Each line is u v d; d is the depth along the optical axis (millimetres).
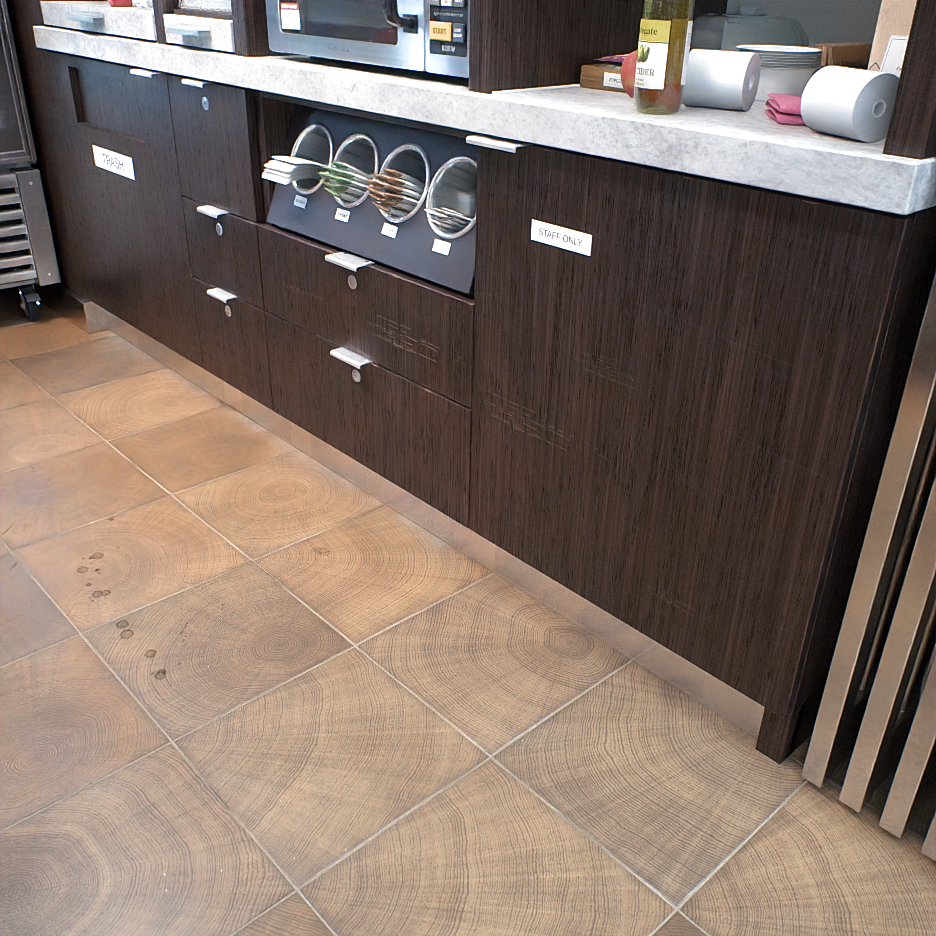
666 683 1438
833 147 944
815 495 1093
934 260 1005
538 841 1172
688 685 1406
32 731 1319
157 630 1524
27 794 1220
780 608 1182
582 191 1210
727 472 1178
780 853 1164
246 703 1380
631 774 1273
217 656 1470
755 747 1318
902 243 932
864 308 978
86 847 1149
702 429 1186
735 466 1165
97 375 2449
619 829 1191
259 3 1666
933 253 996
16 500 1878
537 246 1300
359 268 1636
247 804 1214
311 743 1311
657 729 1350
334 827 1184
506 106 1235
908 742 1115
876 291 963
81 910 1073
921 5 849
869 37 1404
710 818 1210
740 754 1310
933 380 958
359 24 1467
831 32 1443
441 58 1353
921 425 982
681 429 1211
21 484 1935
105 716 1349
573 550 1445
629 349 1234
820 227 986
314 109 1746
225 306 2057
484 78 1276
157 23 1894
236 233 1922
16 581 1635
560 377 1348
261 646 1494
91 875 1115
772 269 1043
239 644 1497
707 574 1256
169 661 1457
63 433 2147
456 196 1553
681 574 1291
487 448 1525
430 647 1501
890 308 971
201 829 1177
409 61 1405
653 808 1222
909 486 1025
